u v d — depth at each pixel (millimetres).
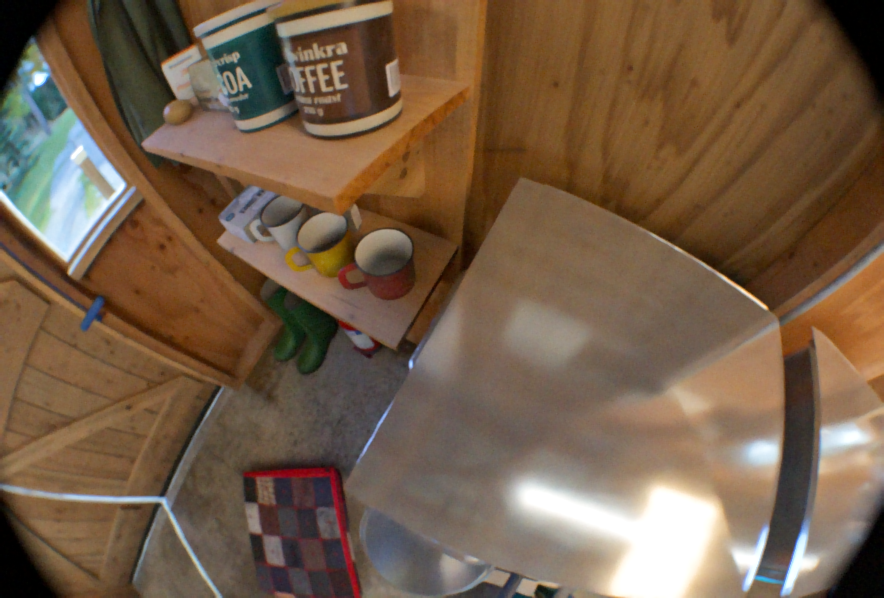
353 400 1143
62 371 365
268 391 1144
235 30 132
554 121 342
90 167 557
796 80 94
